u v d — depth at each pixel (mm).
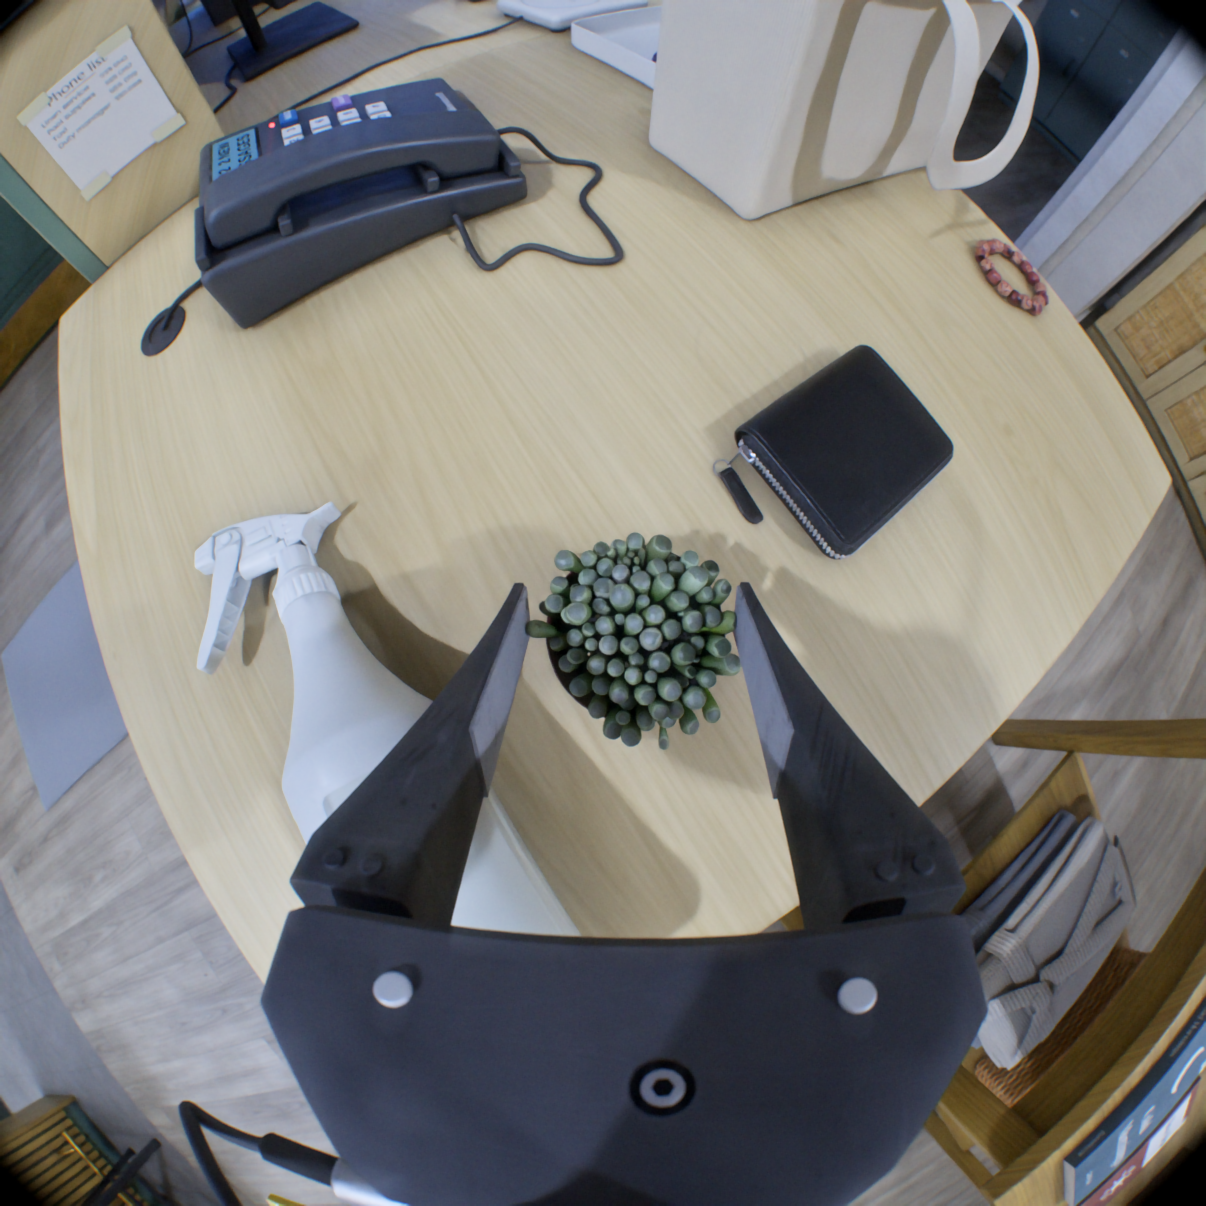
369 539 259
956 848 936
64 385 283
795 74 176
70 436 274
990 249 291
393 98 282
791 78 179
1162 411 989
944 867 80
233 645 251
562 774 242
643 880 234
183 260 298
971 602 254
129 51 140
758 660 158
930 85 214
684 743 244
